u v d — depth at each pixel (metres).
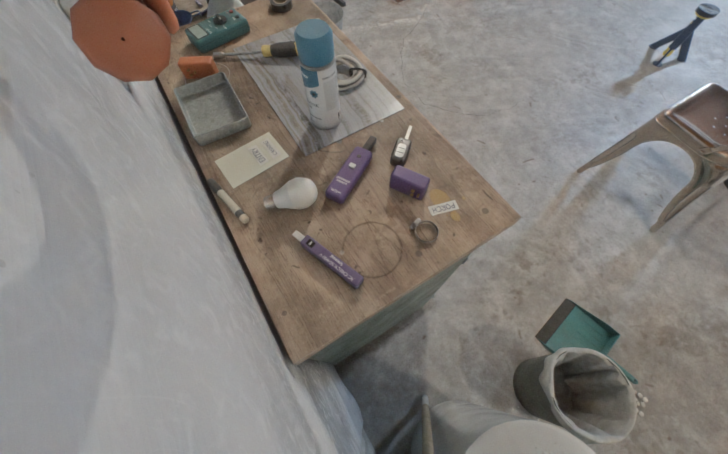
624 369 1.164
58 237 0.150
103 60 0.097
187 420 0.169
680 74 1.978
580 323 1.291
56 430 0.103
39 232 0.140
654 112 1.832
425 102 1.884
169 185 0.376
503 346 1.257
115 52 0.097
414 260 0.535
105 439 0.118
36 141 0.173
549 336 1.266
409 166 0.626
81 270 0.154
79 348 0.128
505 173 1.642
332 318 0.492
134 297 0.181
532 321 1.300
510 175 1.636
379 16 2.288
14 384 0.098
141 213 0.251
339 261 0.510
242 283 0.481
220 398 0.218
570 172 1.642
